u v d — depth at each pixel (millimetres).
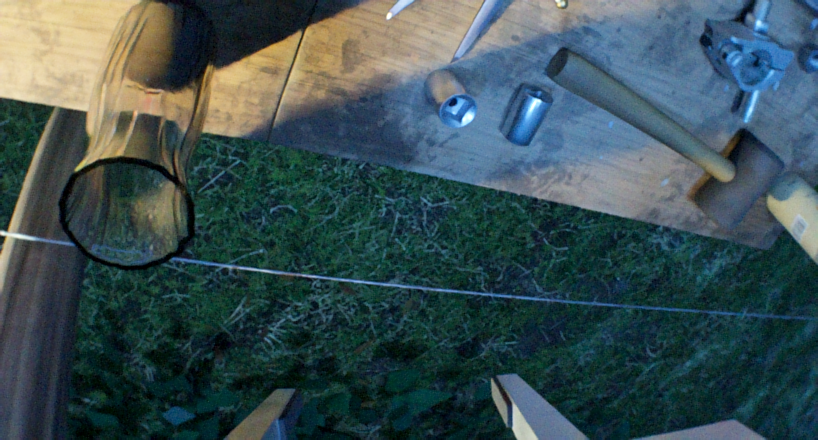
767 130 634
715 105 587
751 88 522
